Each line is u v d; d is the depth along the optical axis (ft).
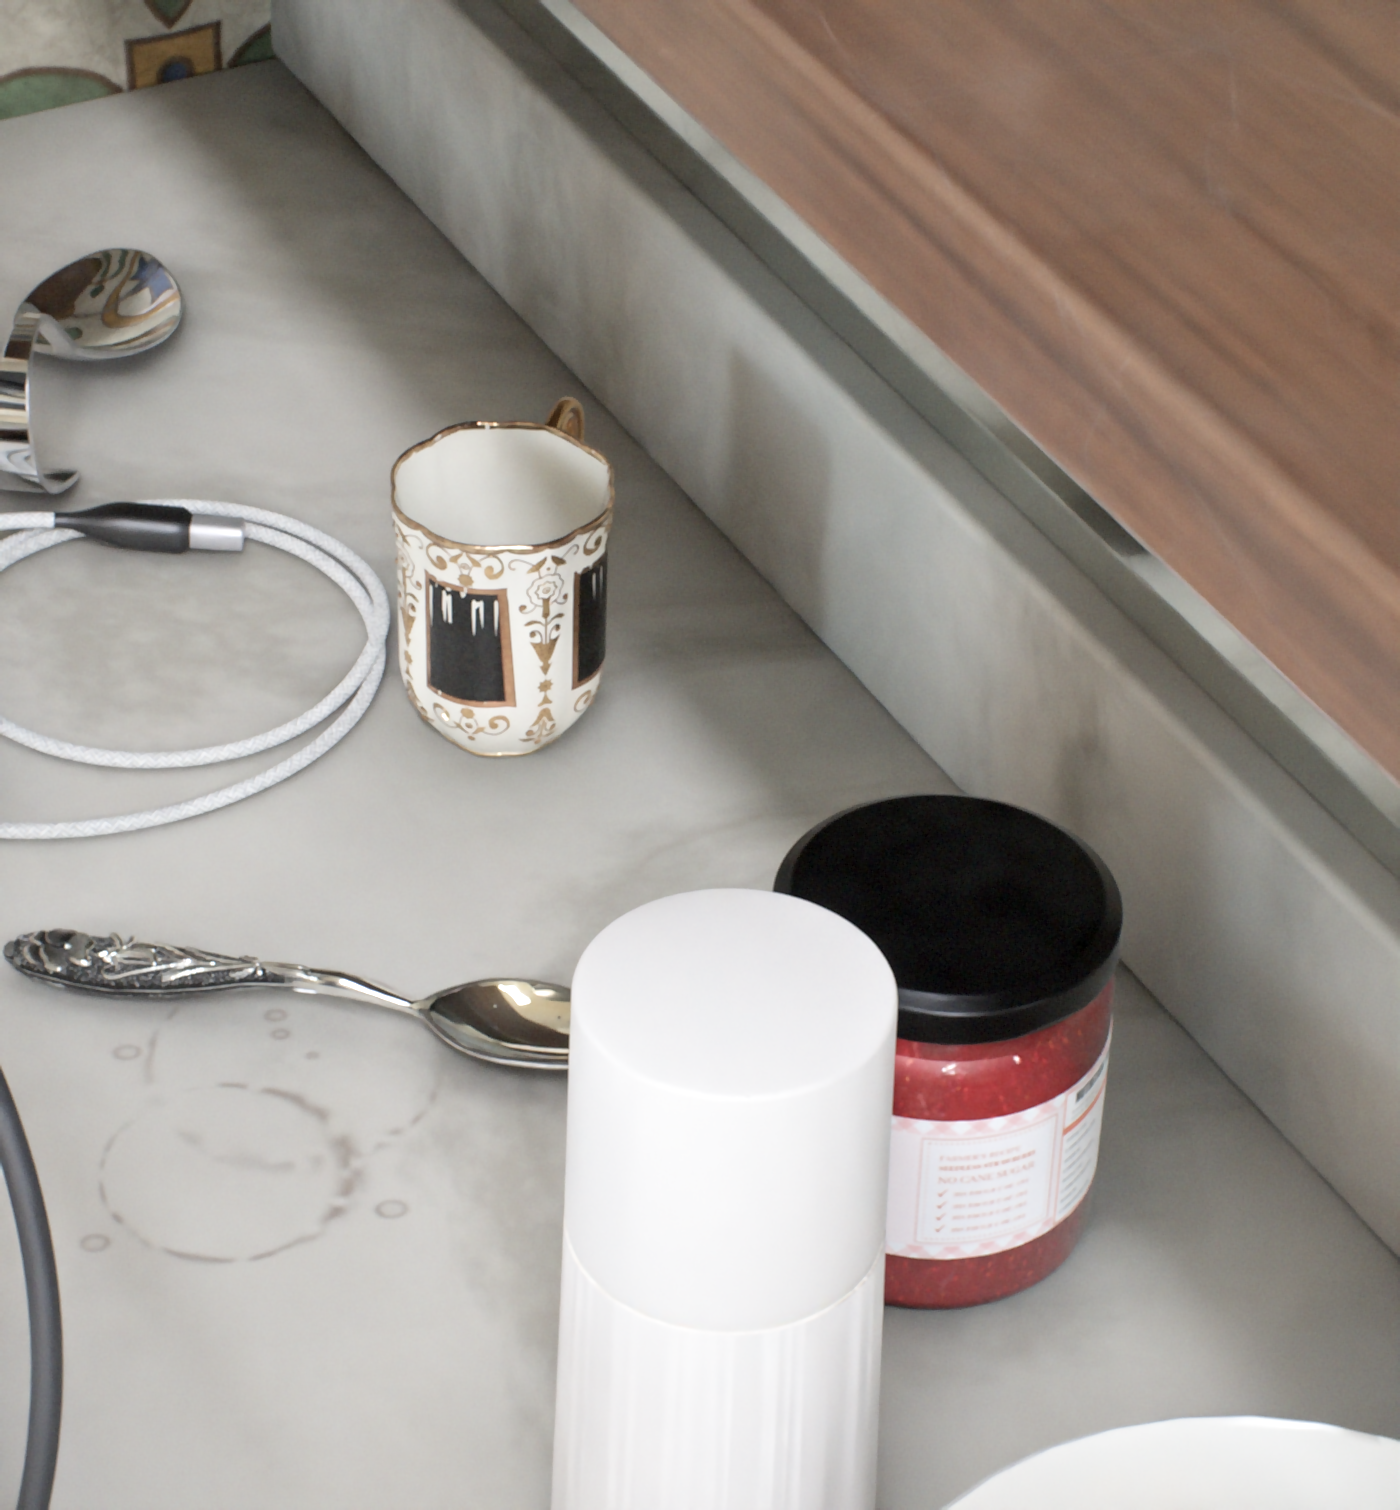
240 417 3.573
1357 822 2.810
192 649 3.325
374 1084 2.949
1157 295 1.518
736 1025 2.333
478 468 3.213
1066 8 1.679
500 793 3.199
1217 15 1.678
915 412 3.190
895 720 3.281
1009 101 1.621
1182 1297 2.813
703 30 1.706
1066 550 3.050
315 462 3.526
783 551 3.362
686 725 3.269
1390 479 1.434
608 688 3.302
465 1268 2.815
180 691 3.283
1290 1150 2.925
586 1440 2.503
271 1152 2.894
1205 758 2.884
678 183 3.434
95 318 3.676
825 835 2.753
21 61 3.926
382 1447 2.691
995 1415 2.727
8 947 3.010
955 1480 2.684
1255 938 2.885
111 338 3.648
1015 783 3.127
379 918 3.084
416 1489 2.665
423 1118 2.924
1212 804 2.887
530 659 3.142
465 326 3.691
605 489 3.167
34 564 3.405
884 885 2.716
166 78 4.009
